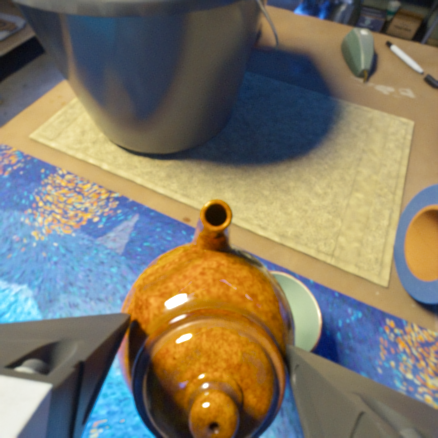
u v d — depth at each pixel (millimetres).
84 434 270
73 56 297
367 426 63
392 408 70
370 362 312
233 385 92
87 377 66
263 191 428
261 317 109
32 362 53
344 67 616
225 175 441
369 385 84
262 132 494
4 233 378
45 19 268
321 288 353
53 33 280
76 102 519
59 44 291
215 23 277
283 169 452
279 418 282
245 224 397
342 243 386
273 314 113
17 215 392
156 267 128
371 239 391
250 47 361
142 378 99
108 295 340
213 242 124
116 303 335
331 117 521
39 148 464
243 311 106
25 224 386
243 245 385
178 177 436
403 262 359
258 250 382
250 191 427
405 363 312
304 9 1390
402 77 604
